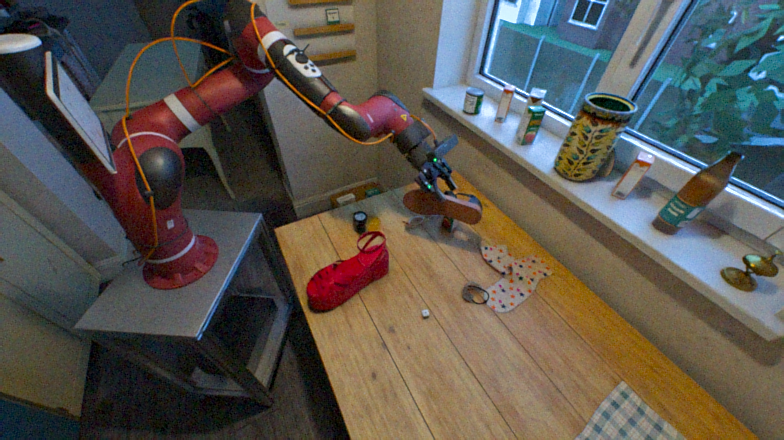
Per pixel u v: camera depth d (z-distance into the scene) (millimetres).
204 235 1013
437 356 749
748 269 615
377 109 758
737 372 668
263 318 1323
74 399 1196
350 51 1520
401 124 799
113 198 689
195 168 2479
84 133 530
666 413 674
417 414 661
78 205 1486
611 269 850
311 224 1052
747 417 679
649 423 659
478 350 761
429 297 863
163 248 801
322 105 727
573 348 771
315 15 1372
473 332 794
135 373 1385
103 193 678
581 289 895
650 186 845
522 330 801
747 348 638
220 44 3774
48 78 515
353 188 2126
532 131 961
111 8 3048
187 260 873
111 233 1685
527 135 969
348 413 659
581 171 829
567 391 701
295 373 1403
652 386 713
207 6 3490
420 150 816
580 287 900
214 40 3369
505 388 702
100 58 3249
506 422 655
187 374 1388
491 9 1133
